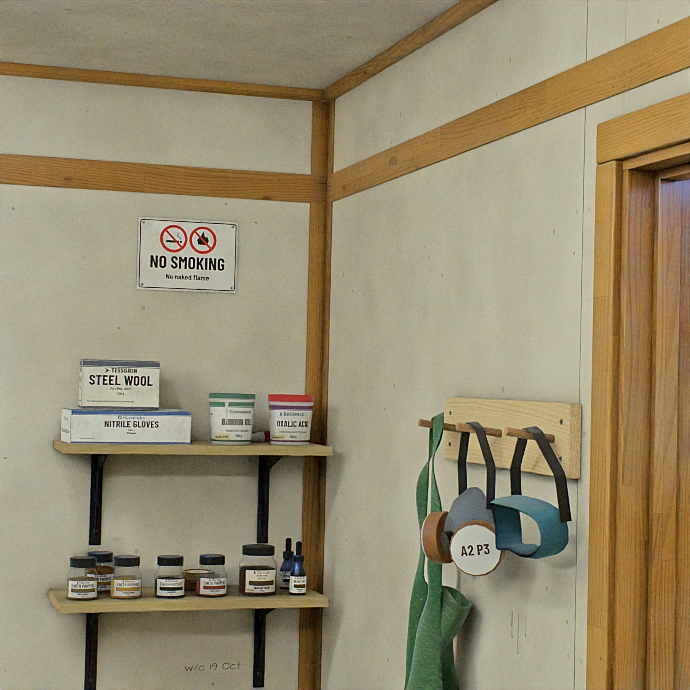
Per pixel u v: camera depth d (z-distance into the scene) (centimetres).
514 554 216.2
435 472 248.3
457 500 215.4
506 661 217.8
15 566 294.3
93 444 279.7
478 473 230.3
